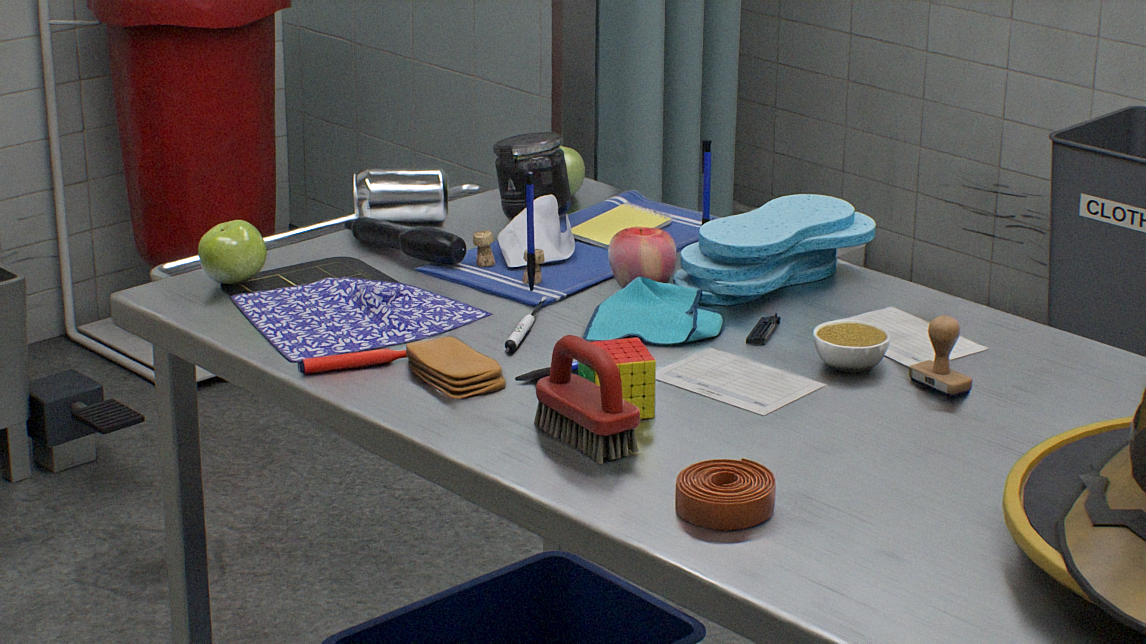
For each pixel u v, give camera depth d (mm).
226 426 4210
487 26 4315
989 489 1932
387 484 3968
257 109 4352
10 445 3938
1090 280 4178
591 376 2053
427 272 2457
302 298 2367
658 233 2379
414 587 3595
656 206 2683
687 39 4365
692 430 2050
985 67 4691
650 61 4289
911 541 1835
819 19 5007
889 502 1906
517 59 4272
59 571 3641
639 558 1826
